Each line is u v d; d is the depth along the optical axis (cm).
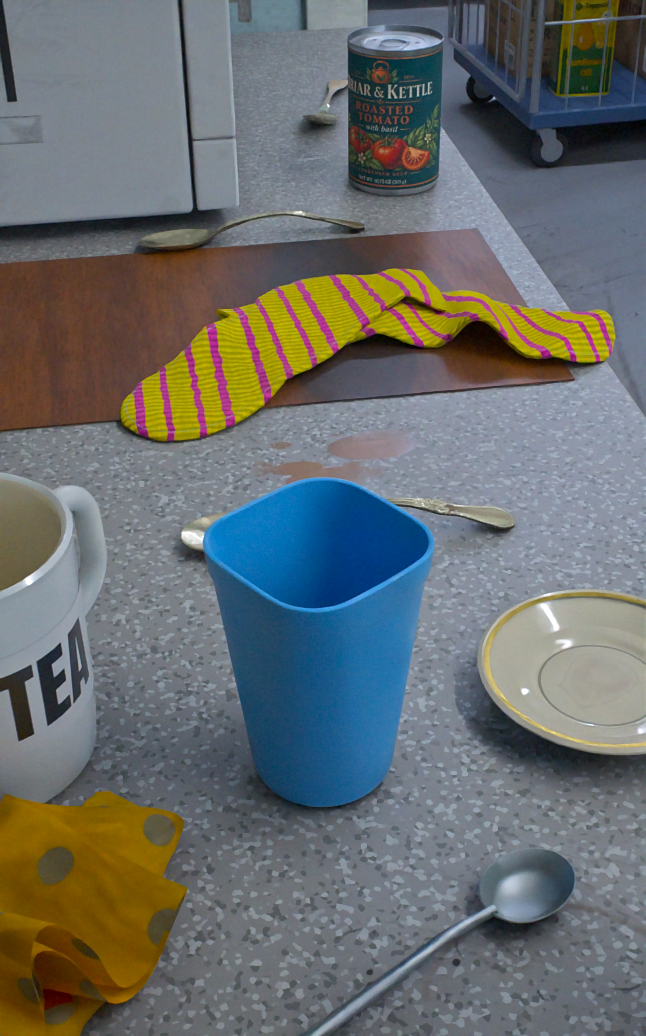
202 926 42.4
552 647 52.4
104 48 82.1
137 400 69.5
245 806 46.6
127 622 55.1
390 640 42.4
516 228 324.2
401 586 41.2
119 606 56.0
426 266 84.1
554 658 52.0
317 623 39.8
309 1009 39.8
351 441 66.7
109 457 65.9
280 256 85.7
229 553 44.3
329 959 41.3
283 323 75.8
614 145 372.8
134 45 82.3
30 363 74.0
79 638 45.5
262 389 70.1
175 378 71.4
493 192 344.3
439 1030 39.1
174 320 78.2
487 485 63.3
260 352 73.3
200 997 40.2
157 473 64.6
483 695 51.1
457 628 54.5
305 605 47.6
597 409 69.2
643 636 52.6
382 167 93.4
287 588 46.9
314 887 43.6
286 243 87.5
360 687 42.6
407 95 90.5
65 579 43.6
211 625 54.9
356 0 147.5
